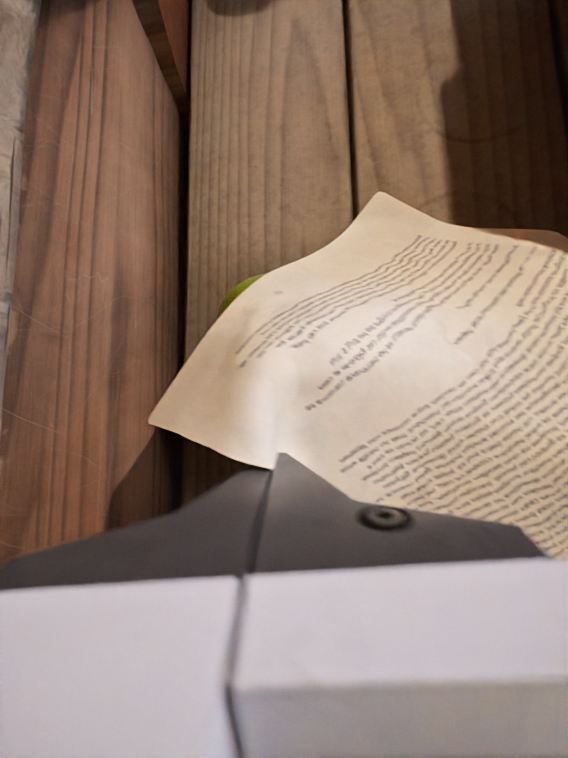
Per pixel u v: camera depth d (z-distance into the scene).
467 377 0.119
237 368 0.104
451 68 0.223
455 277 0.164
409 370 0.113
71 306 0.178
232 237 0.236
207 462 0.218
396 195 0.218
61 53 0.193
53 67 0.189
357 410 0.114
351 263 0.189
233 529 0.051
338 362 0.105
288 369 0.098
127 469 0.191
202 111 0.254
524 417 0.125
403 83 0.228
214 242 0.238
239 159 0.243
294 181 0.233
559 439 0.127
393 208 0.217
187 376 0.133
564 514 0.132
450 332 0.121
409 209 0.215
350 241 0.211
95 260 0.189
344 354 0.106
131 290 0.205
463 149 0.214
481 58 0.220
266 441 0.087
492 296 0.145
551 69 0.211
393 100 0.227
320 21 0.246
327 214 0.225
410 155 0.220
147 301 0.216
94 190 0.193
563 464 0.128
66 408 0.171
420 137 0.221
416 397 0.117
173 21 0.251
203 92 0.256
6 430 0.157
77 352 0.177
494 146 0.211
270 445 0.089
